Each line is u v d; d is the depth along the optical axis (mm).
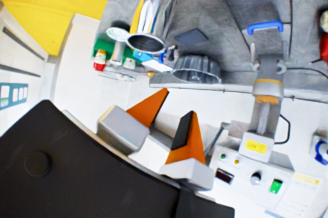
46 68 3038
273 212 308
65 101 1308
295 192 265
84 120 1517
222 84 630
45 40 1858
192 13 242
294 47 178
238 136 348
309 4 66
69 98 1339
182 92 960
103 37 436
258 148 212
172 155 65
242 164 243
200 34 318
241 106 581
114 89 1751
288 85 348
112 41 475
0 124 982
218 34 303
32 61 2018
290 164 173
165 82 1043
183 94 949
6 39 776
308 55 191
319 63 183
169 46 465
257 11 153
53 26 1337
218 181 282
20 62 1455
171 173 52
